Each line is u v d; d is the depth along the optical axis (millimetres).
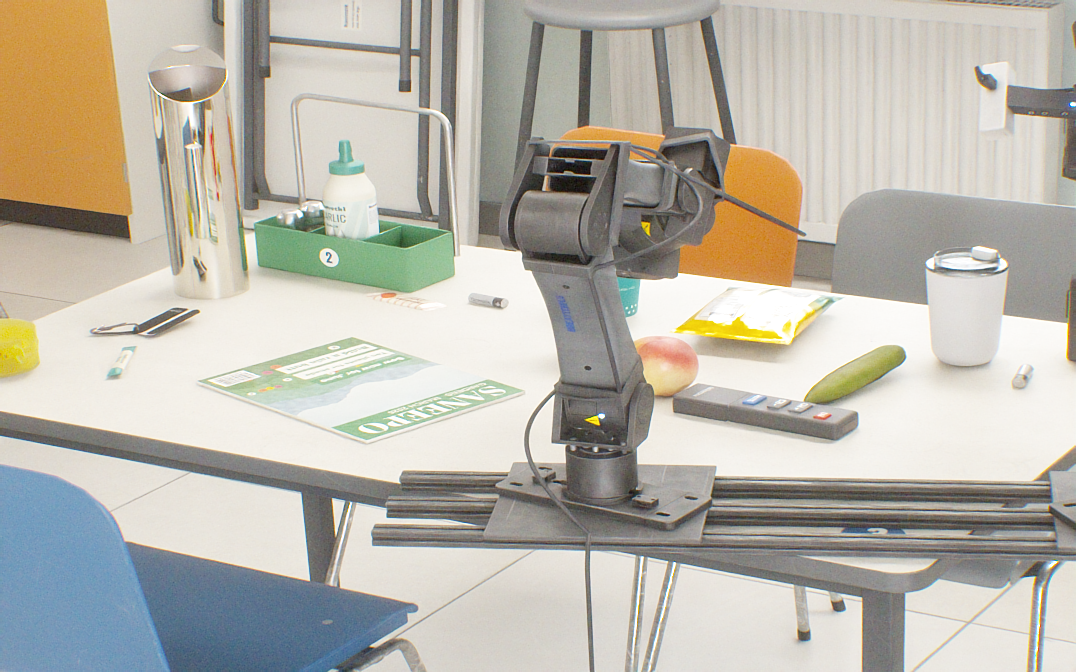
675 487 2522
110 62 5504
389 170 5568
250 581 3011
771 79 5076
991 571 2983
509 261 3325
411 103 5495
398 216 5560
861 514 2462
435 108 5469
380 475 2638
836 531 2465
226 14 5642
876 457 2641
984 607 3786
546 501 2489
